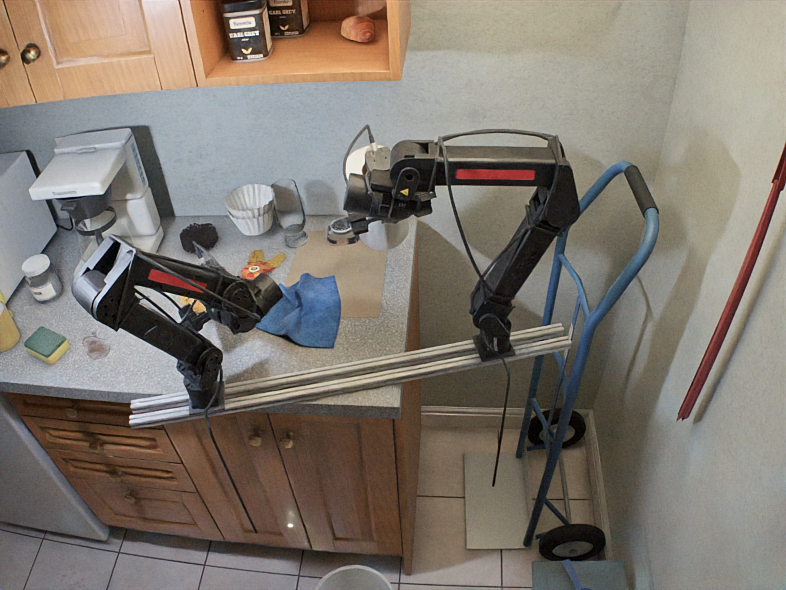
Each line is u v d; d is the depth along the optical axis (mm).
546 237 1027
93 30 1005
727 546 982
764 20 859
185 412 1159
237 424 1350
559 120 1406
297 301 1380
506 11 1242
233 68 1090
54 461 1562
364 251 1522
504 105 1394
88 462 1550
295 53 1124
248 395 1211
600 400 2012
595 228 1605
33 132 1522
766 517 855
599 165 1476
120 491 1631
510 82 1354
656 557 1349
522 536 1896
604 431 1938
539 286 1760
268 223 1527
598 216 1579
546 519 1941
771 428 870
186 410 1167
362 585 1660
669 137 1366
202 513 1661
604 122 1396
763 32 868
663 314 1419
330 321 1349
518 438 2178
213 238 1558
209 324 1362
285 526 1660
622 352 1770
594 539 1702
